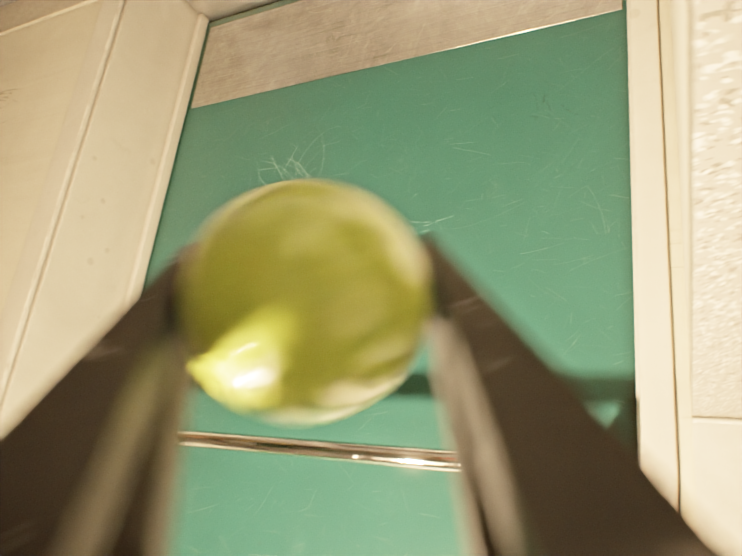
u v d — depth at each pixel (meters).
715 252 0.243
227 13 1.419
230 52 1.368
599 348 0.805
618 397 0.774
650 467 0.070
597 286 0.833
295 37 1.288
